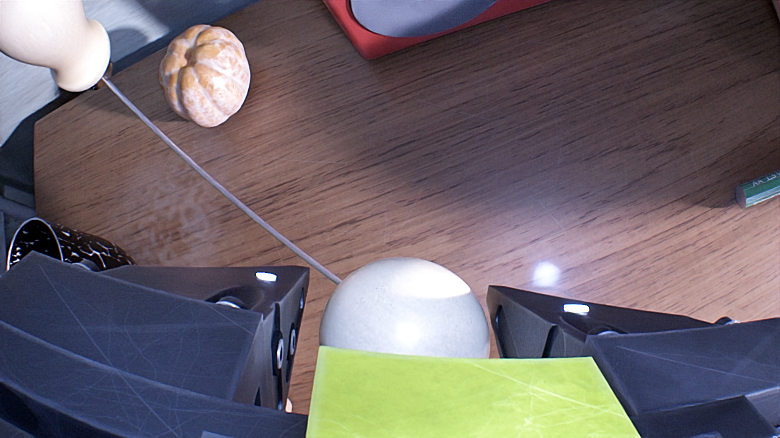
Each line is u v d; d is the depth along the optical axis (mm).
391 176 316
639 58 326
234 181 326
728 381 60
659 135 306
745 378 61
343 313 109
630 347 70
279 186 321
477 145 317
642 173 299
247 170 328
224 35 316
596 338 72
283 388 83
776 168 288
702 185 291
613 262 282
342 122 333
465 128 322
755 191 271
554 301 113
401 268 118
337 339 106
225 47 309
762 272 266
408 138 324
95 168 343
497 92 329
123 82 370
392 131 327
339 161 323
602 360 66
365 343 103
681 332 75
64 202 335
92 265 66
